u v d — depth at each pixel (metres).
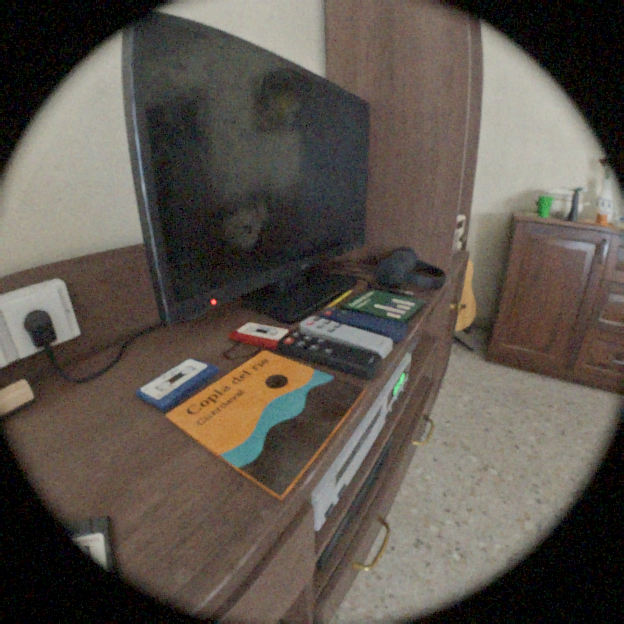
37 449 0.280
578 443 1.053
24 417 0.325
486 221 1.839
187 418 0.336
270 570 0.222
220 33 0.387
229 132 0.450
